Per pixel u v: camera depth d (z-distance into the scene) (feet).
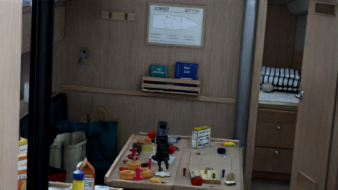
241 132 16.170
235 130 16.216
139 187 11.622
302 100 17.926
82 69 16.622
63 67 16.656
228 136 16.596
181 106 16.566
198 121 16.596
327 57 16.624
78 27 16.443
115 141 14.831
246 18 15.689
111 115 16.766
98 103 16.741
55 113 15.597
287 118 19.934
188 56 16.329
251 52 15.854
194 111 16.560
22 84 16.828
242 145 16.254
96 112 16.681
